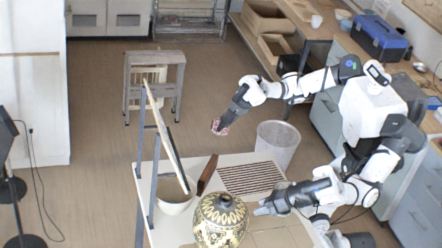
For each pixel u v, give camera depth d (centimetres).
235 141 363.5
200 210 166.3
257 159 227.3
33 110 280.1
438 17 311.0
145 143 344.2
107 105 372.1
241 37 503.8
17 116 279.1
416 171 280.8
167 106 384.4
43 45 257.0
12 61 256.5
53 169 307.6
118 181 309.7
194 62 446.4
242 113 204.6
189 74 428.2
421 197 277.5
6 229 263.0
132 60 324.2
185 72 429.8
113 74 408.0
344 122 203.9
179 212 185.9
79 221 278.0
